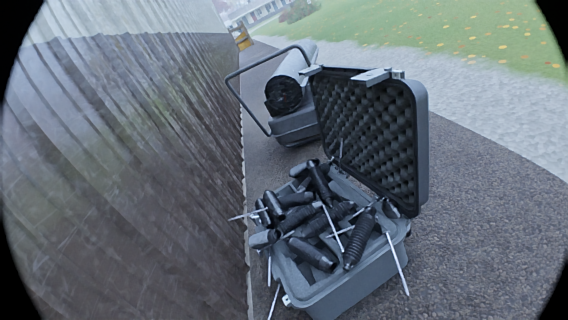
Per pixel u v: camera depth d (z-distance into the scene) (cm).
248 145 203.1
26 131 35.9
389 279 72.3
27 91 38.6
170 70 118.7
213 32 427.5
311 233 74.8
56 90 46.5
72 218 38.1
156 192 65.1
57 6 55.0
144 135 72.4
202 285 61.5
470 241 69.3
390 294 68.7
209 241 80.0
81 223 39.3
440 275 66.2
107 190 49.5
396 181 69.1
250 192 145.0
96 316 33.9
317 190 84.9
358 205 78.5
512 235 64.2
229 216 105.8
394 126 59.8
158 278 51.2
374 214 68.6
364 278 66.4
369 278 67.3
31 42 42.3
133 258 47.5
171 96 103.6
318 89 90.9
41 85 42.7
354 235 64.3
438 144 107.4
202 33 288.8
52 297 27.2
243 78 486.7
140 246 50.8
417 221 83.2
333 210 75.0
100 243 41.3
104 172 50.8
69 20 59.2
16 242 26.9
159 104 93.4
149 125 78.0
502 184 77.9
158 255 53.4
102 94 62.0
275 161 161.3
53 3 53.3
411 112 51.7
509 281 56.0
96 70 63.5
